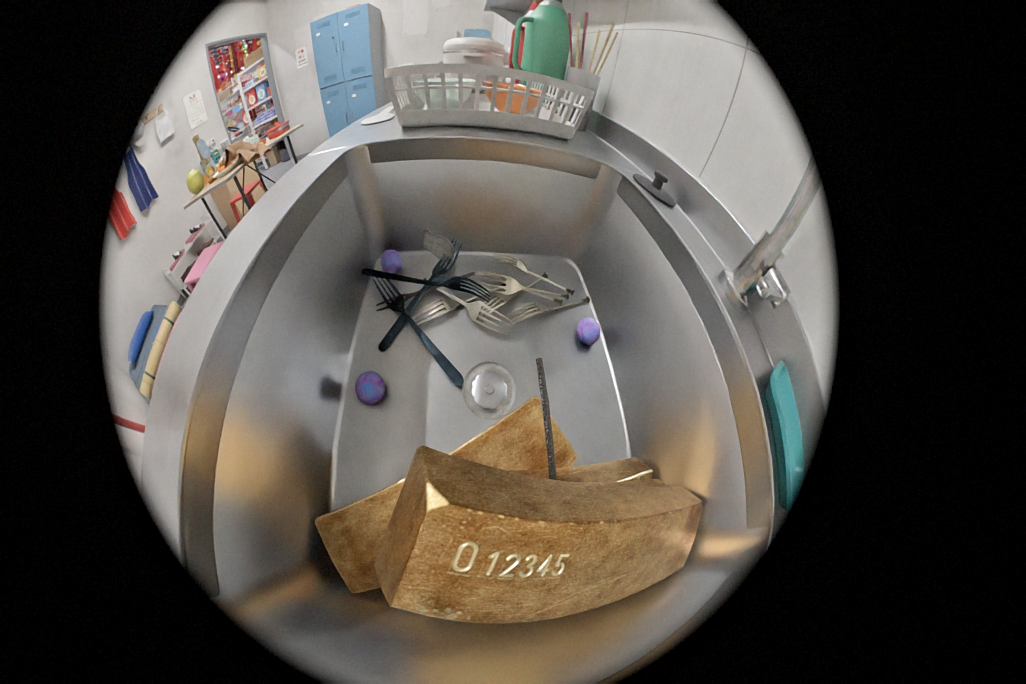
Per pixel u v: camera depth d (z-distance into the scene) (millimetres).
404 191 280
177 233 752
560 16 249
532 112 398
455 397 243
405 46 1601
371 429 213
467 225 331
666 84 151
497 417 231
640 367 210
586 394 248
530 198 293
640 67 184
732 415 80
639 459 182
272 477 95
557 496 86
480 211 311
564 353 280
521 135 251
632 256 228
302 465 135
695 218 172
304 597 54
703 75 83
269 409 111
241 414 83
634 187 204
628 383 229
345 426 211
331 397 206
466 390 247
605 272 290
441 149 236
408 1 1126
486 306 283
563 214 312
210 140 837
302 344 163
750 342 83
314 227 175
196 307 75
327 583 86
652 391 185
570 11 284
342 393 230
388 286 327
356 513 135
